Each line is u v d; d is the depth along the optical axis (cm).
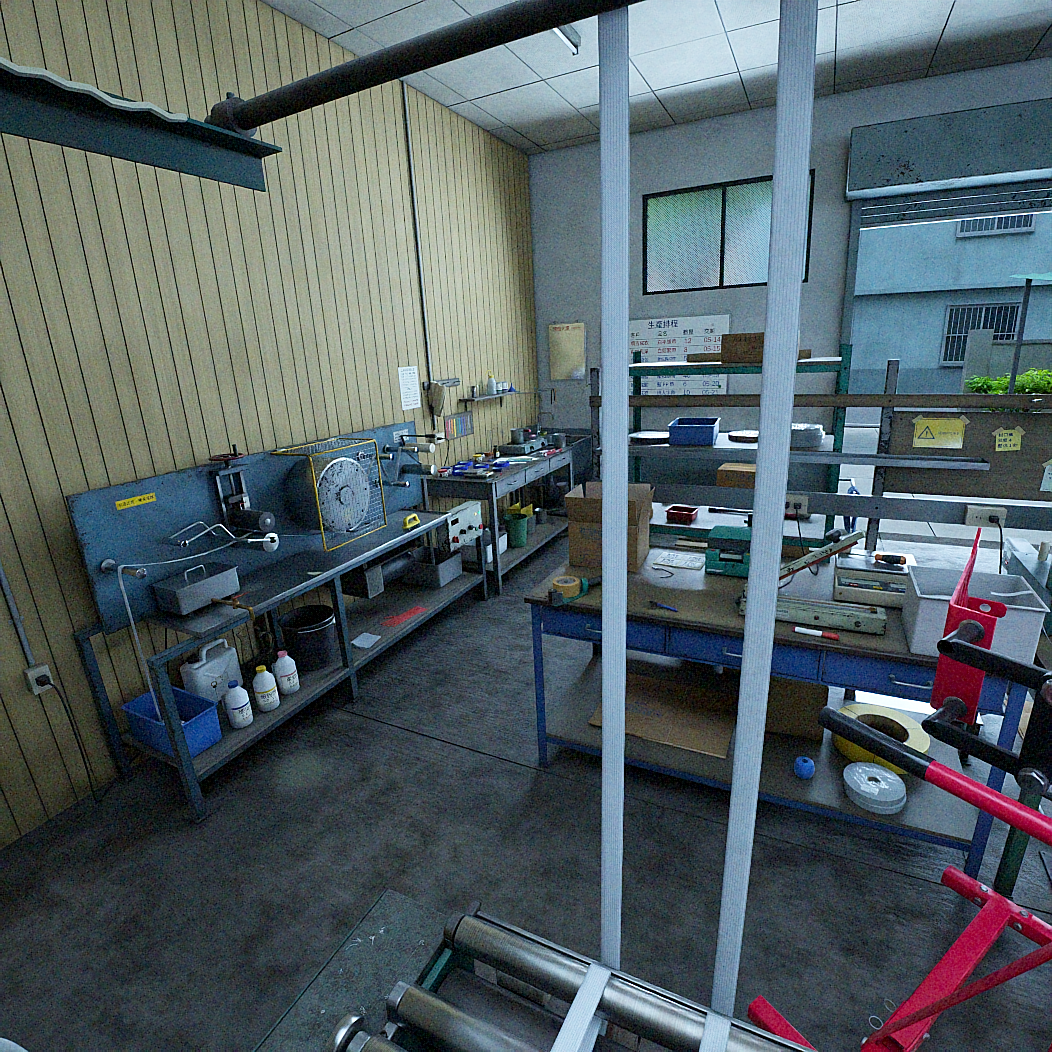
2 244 196.6
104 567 218.5
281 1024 62.6
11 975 164.0
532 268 562.3
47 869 201.8
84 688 234.9
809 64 38.7
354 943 71.7
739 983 155.5
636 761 222.4
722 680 268.9
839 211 440.0
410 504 389.7
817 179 440.2
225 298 277.1
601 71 44.7
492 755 253.9
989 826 170.1
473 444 494.1
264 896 189.6
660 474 565.9
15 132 44.9
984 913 155.8
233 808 229.2
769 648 50.7
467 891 188.7
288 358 314.2
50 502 218.5
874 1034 126.6
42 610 219.0
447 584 393.1
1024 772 89.6
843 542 177.6
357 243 351.9
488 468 444.8
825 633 178.6
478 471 413.2
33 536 214.3
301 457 302.6
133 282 238.2
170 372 256.5
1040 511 201.3
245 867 201.2
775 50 351.7
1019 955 155.7
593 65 364.6
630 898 183.1
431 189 411.2
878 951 160.8
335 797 233.2
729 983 62.1
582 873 193.2
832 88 409.2
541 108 427.7
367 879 194.8
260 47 278.5
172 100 243.8
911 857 190.2
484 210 476.2
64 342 217.6
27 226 202.6
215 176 60.9
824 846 197.3
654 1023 59.8
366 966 68.8
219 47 259.7
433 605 361.2
